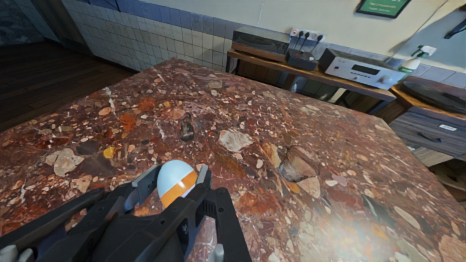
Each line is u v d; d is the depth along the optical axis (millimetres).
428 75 941
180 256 55
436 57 875
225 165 364
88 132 382
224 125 478
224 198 87
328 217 305
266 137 463
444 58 865
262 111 572
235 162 375
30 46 2524
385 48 940
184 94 586
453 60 855
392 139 552
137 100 514
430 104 770
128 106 482
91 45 2295
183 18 1371
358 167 422
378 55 977
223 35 1321
